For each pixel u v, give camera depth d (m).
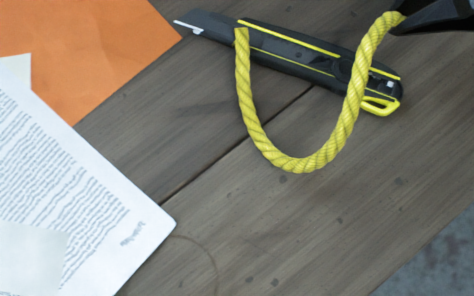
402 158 0.418
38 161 0.415
